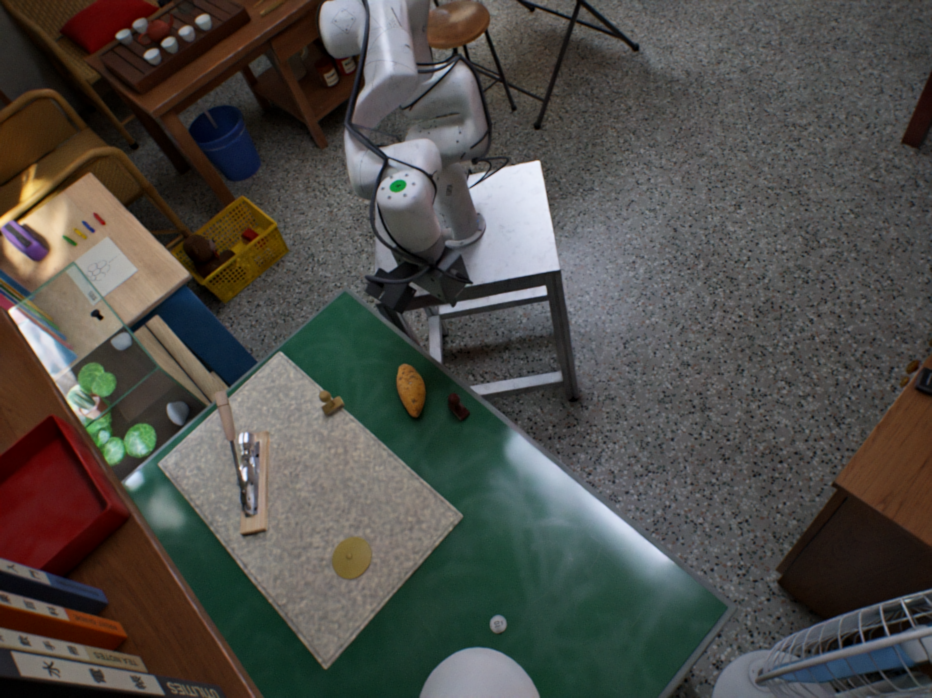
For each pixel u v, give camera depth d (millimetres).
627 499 1836
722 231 2252
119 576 672
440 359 2039
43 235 1979
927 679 758
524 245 1533
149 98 2302
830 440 1810
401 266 1047
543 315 2216
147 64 2337
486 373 2141
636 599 1010
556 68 2583
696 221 2297
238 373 2107
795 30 2716
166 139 2876
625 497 1840
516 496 1134
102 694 441
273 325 2431
